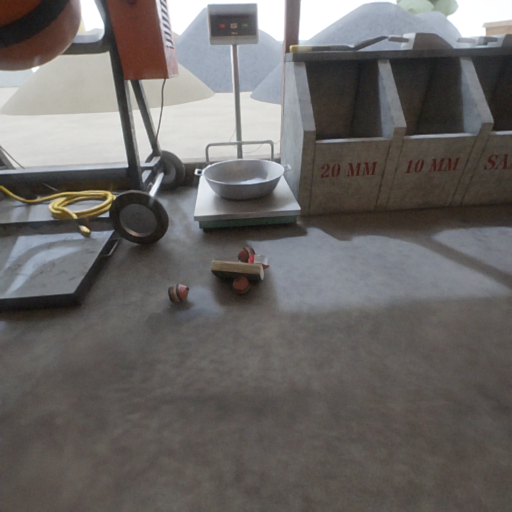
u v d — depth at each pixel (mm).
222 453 621
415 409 688
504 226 1402
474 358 799
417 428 653
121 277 1141
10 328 933
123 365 807
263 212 1356
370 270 1139
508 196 1588
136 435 655
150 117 1508
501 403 695
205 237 1385
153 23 1038
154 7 1013
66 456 623
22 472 600
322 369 782
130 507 549
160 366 802
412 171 1455
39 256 1275
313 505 545
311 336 876
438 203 1575
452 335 866
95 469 602
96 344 870
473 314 934
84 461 614
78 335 901
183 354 833
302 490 564
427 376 758
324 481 575
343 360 804
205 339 876
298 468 595
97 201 1786
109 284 1107
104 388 751
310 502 549
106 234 1425
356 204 1534
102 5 1070
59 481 586
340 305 982
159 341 874
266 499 554
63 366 810
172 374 780
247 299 1018
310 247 1288
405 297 1007
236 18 1400
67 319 959
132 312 979
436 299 995
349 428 656
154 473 593
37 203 1784
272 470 593
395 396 715
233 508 544
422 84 1686
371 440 635
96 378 776
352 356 814
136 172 1244
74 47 1329
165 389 745
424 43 1452
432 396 713
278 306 985
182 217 1570
